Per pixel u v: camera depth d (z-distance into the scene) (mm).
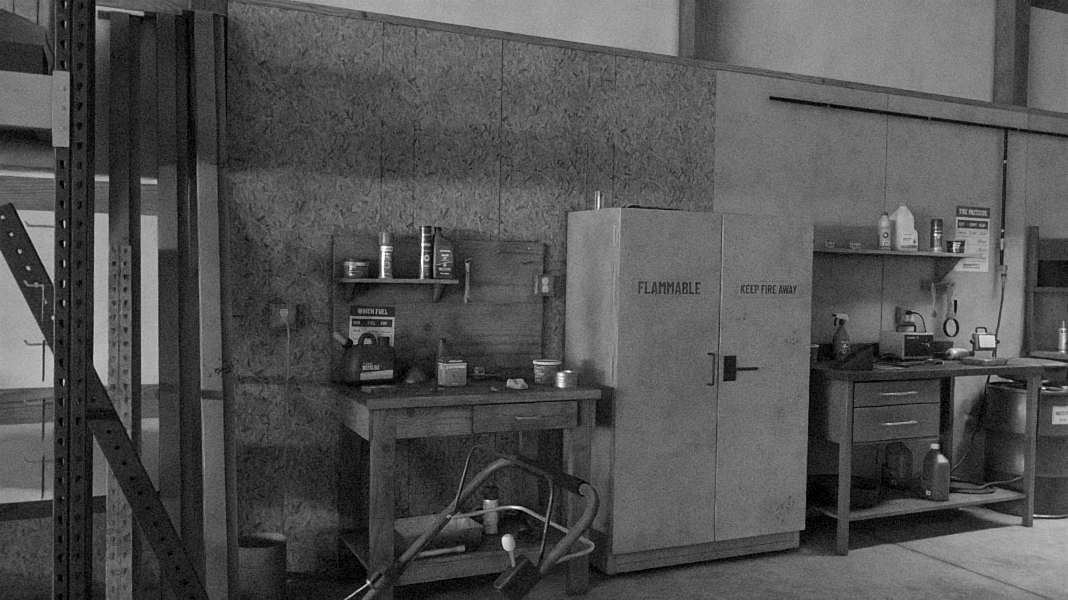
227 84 3679
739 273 4181
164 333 3313
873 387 4456
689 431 4091
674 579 4010
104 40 3618
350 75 3893
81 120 2311
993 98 5824
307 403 3862
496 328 4192
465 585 3879
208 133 3436
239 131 3705
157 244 3728
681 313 4050
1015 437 5226
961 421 5584
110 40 3517
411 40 4003
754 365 4236
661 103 4573
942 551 4507
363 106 3921
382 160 3966
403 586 3852
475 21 4292
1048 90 6055
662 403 4023
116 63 3499
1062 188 5917
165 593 3093
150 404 3733
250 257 3741
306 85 3814
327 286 3881
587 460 3782
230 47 3679
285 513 3838
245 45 3704
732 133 4767
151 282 3723
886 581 4040
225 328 3281
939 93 5621
